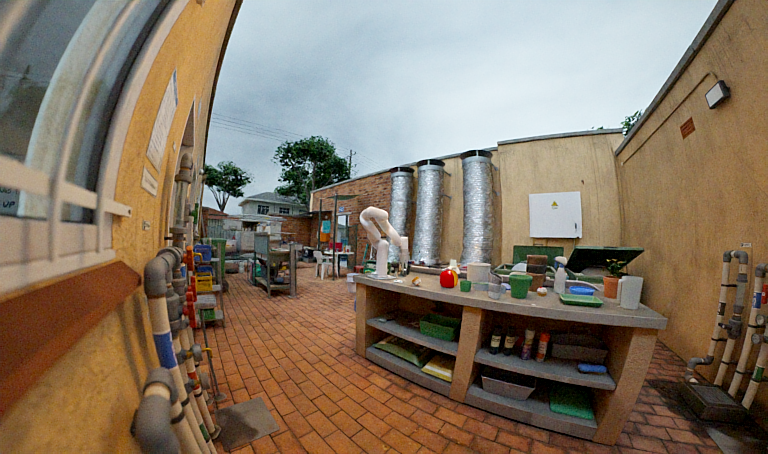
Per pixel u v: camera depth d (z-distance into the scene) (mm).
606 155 2377
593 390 722
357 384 1328
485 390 1061
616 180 2290
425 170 4740
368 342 1765
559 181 3082
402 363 1502
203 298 923
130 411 180
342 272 6727
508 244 3838
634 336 496
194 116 1069
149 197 473
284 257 3565
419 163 4983
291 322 2391
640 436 376
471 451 686
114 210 219
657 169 1212
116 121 164
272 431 765
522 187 3622
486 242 3713
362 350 1747
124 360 224
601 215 2532
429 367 1367
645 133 1304
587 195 2709
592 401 682
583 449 483
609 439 442
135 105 238
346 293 4092
